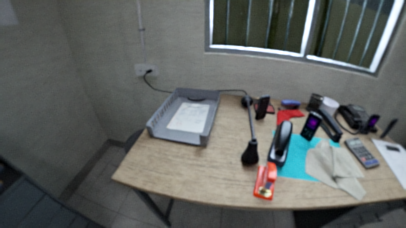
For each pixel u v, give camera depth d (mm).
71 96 926
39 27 583
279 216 888
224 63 797
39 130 674
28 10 492
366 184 350
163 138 554
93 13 688
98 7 666
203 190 388
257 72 797
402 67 571
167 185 396
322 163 432
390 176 354
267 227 829
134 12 680
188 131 598
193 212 935
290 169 441
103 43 802
